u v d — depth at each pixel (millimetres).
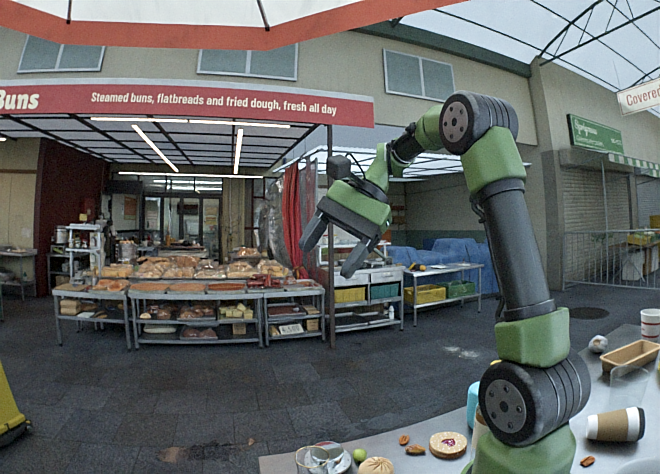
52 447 1092
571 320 3404
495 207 264
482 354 2881
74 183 5557
